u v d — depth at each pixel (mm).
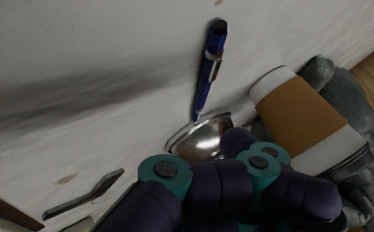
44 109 111
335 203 75
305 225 74
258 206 82
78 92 114
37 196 197
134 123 178
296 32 197
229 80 208
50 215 245
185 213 74
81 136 151
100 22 88
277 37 185
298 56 258
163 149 283
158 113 186
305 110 226
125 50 107
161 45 118
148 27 103
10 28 72
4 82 87
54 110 116
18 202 186
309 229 73
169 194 67
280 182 78
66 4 75
